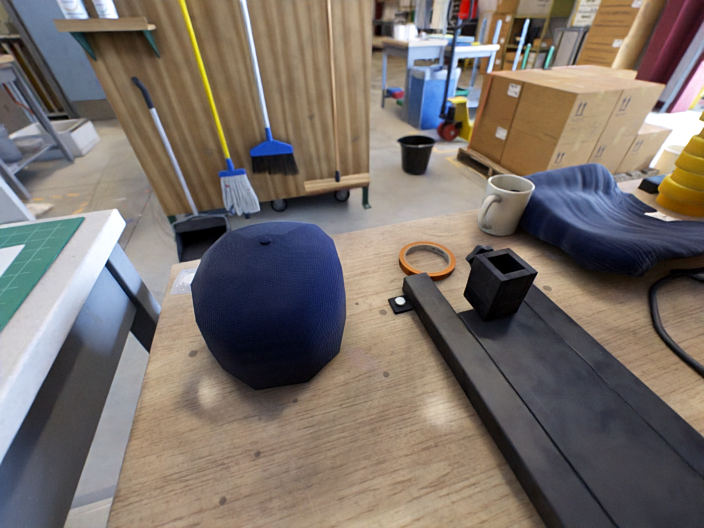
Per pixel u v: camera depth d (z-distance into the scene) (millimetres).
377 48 12261
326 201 2337
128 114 1514
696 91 3968
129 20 1210
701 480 256
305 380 357
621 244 439
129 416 1101
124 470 294
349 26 1554
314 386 357
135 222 2142
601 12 4184
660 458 269
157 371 375
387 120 4064
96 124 4138
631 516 238
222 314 300
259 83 1544
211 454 303
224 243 366
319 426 322
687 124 3715
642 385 321
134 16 1308
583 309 442
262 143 1727
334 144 1820
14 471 254
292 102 1696
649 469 262
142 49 1381
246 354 302
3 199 1580
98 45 1331
